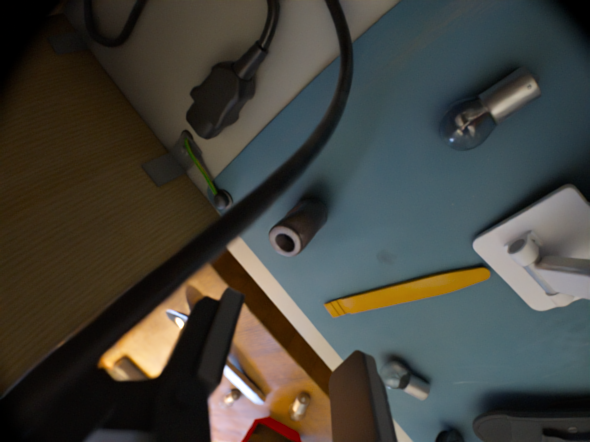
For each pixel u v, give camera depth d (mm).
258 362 368
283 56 164
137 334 503
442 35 128
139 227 202
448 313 209
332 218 207
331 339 280
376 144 168
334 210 203
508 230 154
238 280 318
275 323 332
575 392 198
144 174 218
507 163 145
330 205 202
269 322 327
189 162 235
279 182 78
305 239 180
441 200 170
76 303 160
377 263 212
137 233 200
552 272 133
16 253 146
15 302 138
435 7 123
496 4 112
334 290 244
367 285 226
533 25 110
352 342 269
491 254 168
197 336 84
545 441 196
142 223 205
